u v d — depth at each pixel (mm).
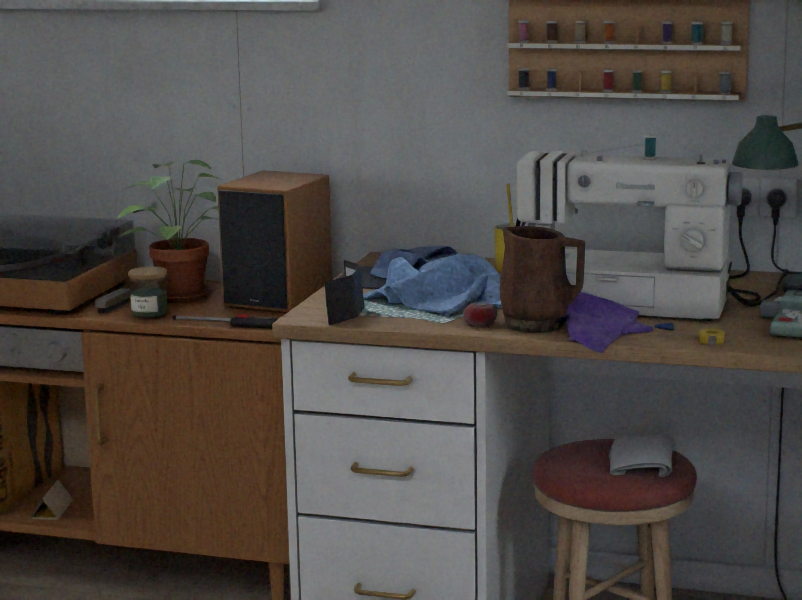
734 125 3420
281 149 3728
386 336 3053
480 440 3072
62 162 3899
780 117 3389
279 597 3598
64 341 3578
